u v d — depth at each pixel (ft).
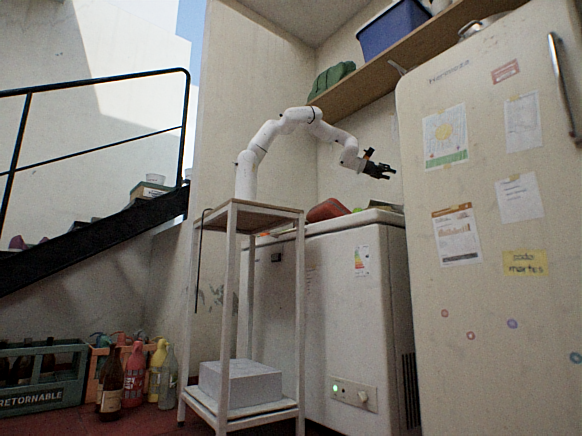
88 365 5.551
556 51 2.734
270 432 4.196
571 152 2.687
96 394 5.411
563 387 2.502
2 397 4.690
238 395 3.658
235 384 3.665
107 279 7.483
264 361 5.236
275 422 4.531
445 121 3.608
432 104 3.770
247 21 7.989
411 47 5.727
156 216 6.375
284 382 4.778
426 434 3.251
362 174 7.262
